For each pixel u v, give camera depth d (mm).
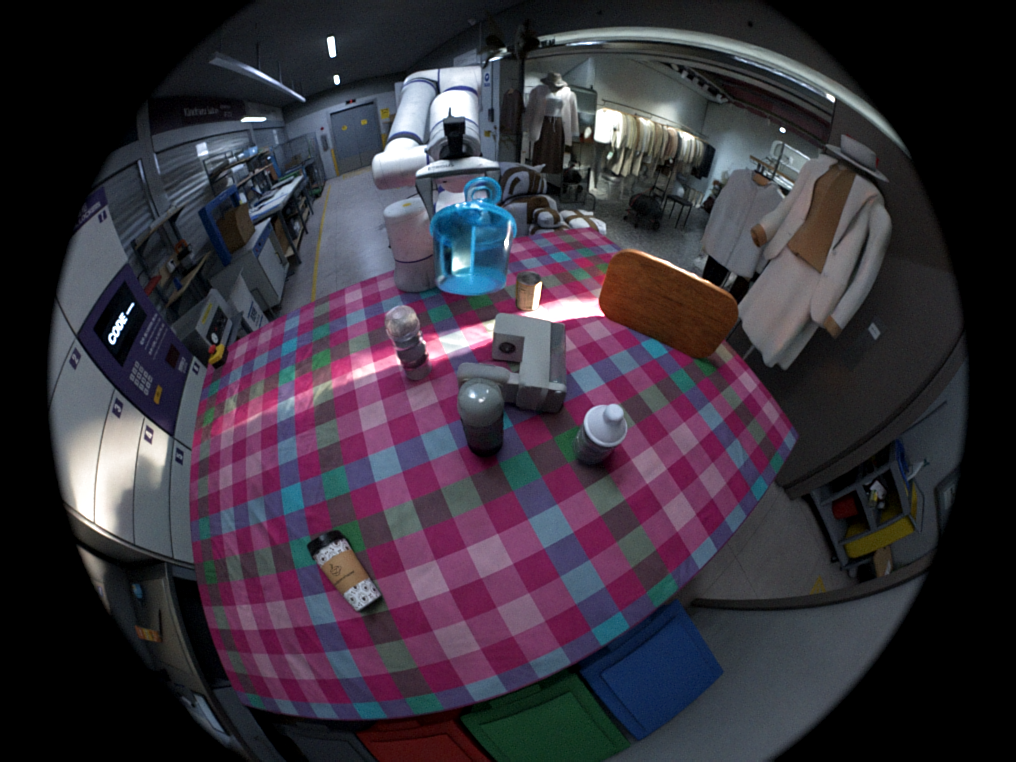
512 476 566
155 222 509
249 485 497
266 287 1944
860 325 571
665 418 645
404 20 1115
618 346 779
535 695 400
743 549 1099
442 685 306
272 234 2178
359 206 3788
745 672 298
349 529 480
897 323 328
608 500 535
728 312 593
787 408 1154
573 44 1125
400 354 622
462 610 407
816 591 739
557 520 513
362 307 866
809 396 985
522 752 264
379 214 3448
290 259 2859
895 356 375
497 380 579
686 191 4294
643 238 3087
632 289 719
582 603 415
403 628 374
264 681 195
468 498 537
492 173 393
